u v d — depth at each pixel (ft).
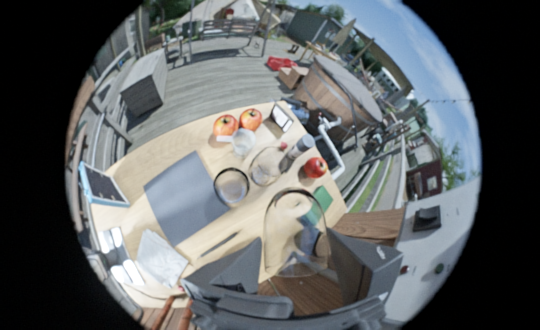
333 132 4.768
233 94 4.849
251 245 0.282
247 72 5.790
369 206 2.238
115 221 0.352
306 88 4.334
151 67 1.890
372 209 5.579
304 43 16.206
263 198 1.027
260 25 8.701
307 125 5.247
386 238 0.496
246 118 1.010
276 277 0.760
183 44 5.501
